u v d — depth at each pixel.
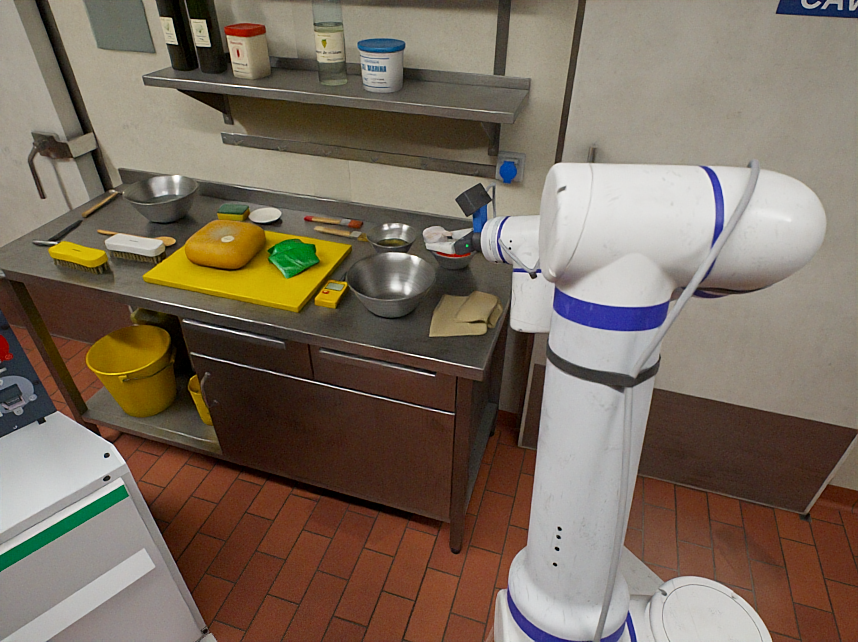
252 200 2.044
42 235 1.839
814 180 1.389
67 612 1.217
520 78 1.530
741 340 1.698
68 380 2.034
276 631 1.690
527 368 2.129
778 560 1.892
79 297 2.557
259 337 1.502
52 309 2.675
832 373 1.672
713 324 1.695
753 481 2.000
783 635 1.697
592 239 0.510
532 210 1.758
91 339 2.722
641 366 0.544
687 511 2.042
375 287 1.571
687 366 1.808
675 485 2.133
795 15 1.215
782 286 1.566
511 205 1.769
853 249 1.454
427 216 1.865
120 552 1.275
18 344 1.205
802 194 0.511
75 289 1.625
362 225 1.922
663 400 1.913
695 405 1.885
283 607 1.747
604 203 0.506
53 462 1.209
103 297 1.608
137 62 1.874
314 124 1.810
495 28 1.491
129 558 1.300
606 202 0.506
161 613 1.462
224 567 1.850
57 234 1.829
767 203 0.503
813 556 1.905
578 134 1.494
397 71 1.488
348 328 1.456
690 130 1.407
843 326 1.580
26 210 2.324
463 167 1.738
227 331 1.525
